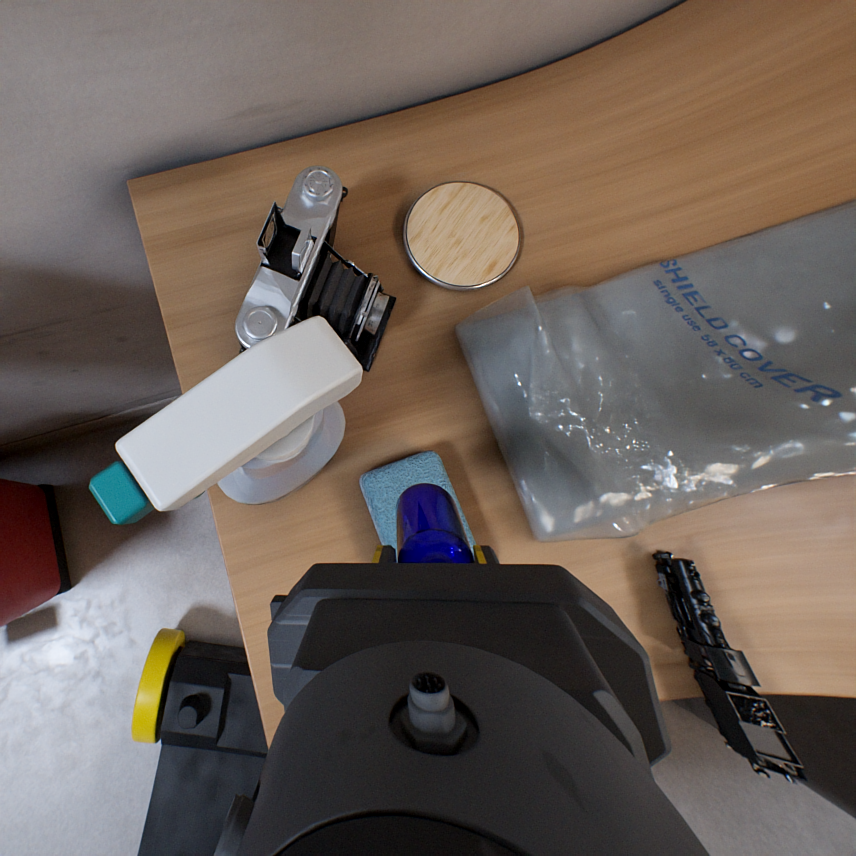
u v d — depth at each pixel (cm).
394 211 45.0
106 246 55.2
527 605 16.4
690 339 43.0
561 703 10.7
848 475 41.1
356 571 19.4
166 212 44.6
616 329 43.1
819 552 40.0
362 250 44.2
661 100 47.2
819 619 39.2
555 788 8.6
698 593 36.7
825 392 42.2
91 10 32.5
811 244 44.6
